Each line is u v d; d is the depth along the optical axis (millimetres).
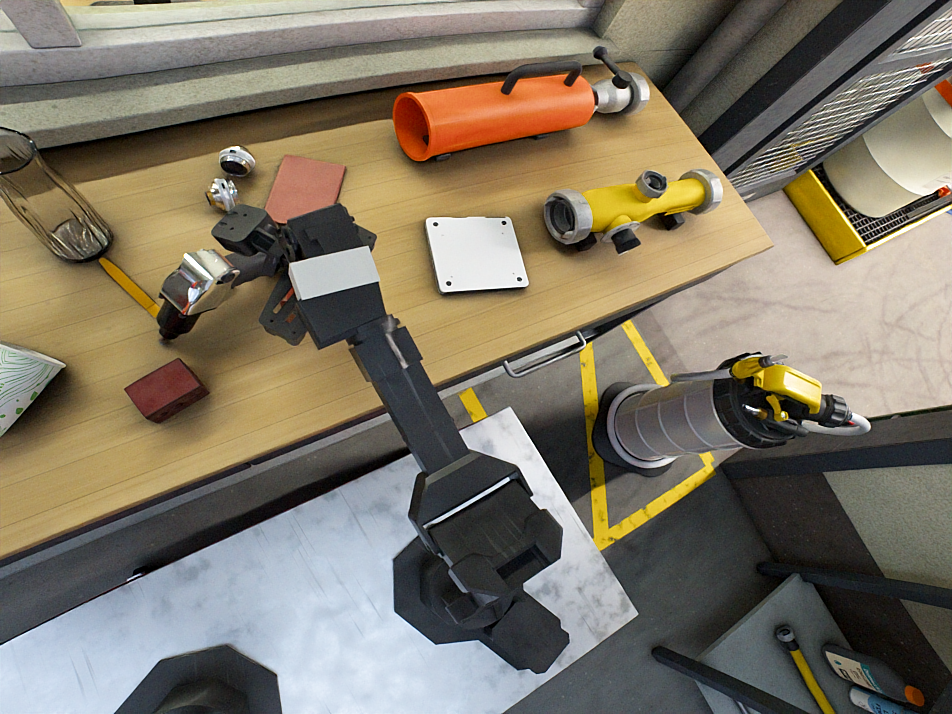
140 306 638
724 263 982
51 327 594
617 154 1000
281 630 670
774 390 1120
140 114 657
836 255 2452
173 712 541
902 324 2497
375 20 781
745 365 1116
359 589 721
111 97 652
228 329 664
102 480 556
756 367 1094
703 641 1583
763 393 1226
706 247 982
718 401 1239
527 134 874
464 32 896
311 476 1428
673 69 1273
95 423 574
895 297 2559
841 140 2040
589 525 1617
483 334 773
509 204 873
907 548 1296
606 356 1859
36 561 1005
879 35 1011
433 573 692
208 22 681
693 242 975
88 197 664
